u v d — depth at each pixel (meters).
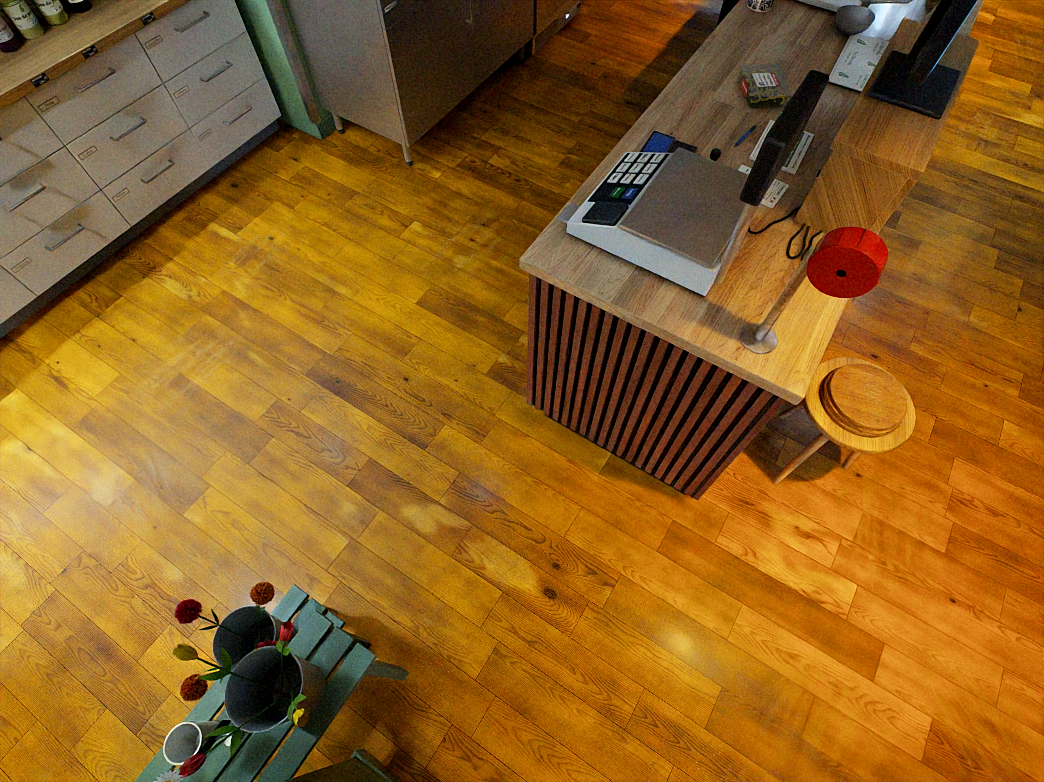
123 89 2.333
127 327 2.483
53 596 1.934
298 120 3.081
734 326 1.368
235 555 2.003
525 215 2.825
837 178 1.389
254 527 2.052
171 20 2.362
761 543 2.031
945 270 2.661
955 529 2.059
